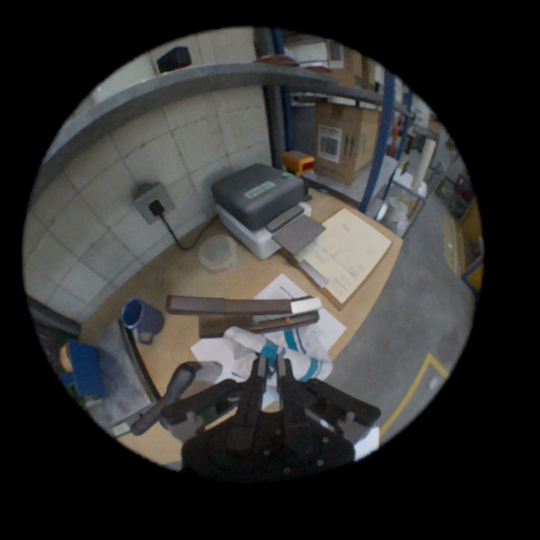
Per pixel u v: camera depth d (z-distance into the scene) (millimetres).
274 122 471
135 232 428
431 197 1717
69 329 308
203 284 425
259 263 438
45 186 115
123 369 249
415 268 1130
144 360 308
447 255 1070
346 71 231
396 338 847
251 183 385
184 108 297
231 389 84
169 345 332
